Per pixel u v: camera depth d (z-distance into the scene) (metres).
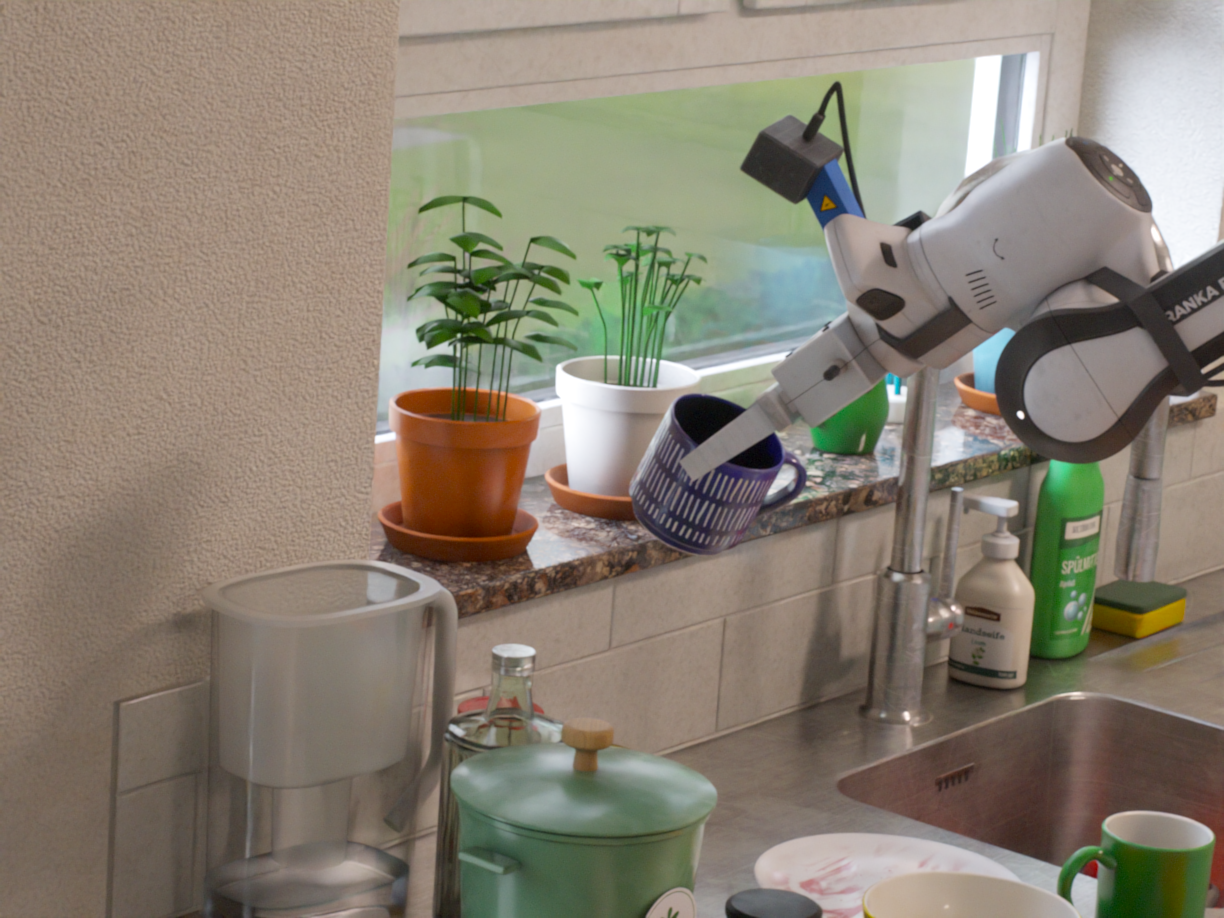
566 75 2.887
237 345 2.406
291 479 2.476
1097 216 2.260
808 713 3.017
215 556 2.432
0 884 2.337
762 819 2.749
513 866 2.238
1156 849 2.466
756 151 2.330
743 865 2.647
